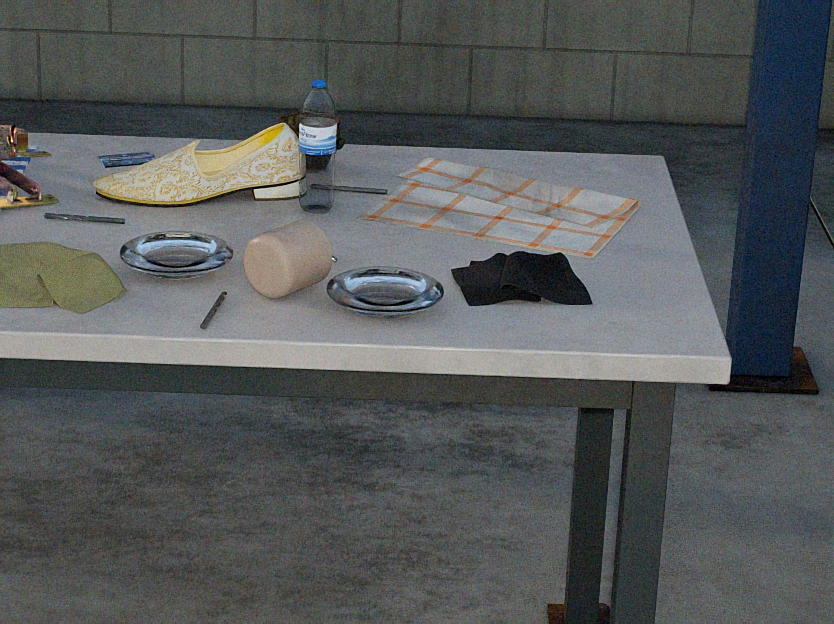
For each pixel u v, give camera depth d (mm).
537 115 5861
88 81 5837
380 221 2737
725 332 4429
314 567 3413
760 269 4096
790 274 4099
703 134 5783
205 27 5776
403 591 3350
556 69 5811
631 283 2561
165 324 2385
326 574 3393
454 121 5815
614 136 5735
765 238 4071
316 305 2456
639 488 2466
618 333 2408
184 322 2393
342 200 2815
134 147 3002
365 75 5823
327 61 5809
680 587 3395
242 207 2774
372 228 2715
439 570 3419
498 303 2483
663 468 2456
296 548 3472
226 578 3369
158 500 3616
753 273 4099
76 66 5821
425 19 5761
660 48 5785
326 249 2478
